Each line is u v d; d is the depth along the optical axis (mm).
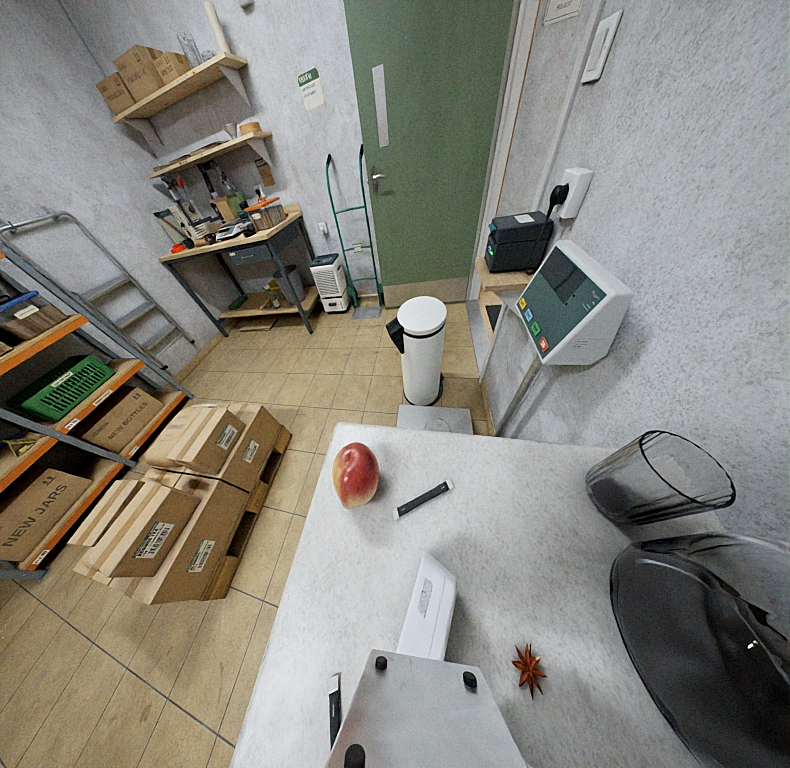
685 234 298
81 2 1309
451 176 1410
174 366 2082
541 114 1298
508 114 1204
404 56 1097
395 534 269
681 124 302
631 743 154
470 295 2017
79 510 1279
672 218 315
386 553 258
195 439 895
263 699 203
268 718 195
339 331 2158
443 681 76
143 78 1371
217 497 911
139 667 845
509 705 176
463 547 248
